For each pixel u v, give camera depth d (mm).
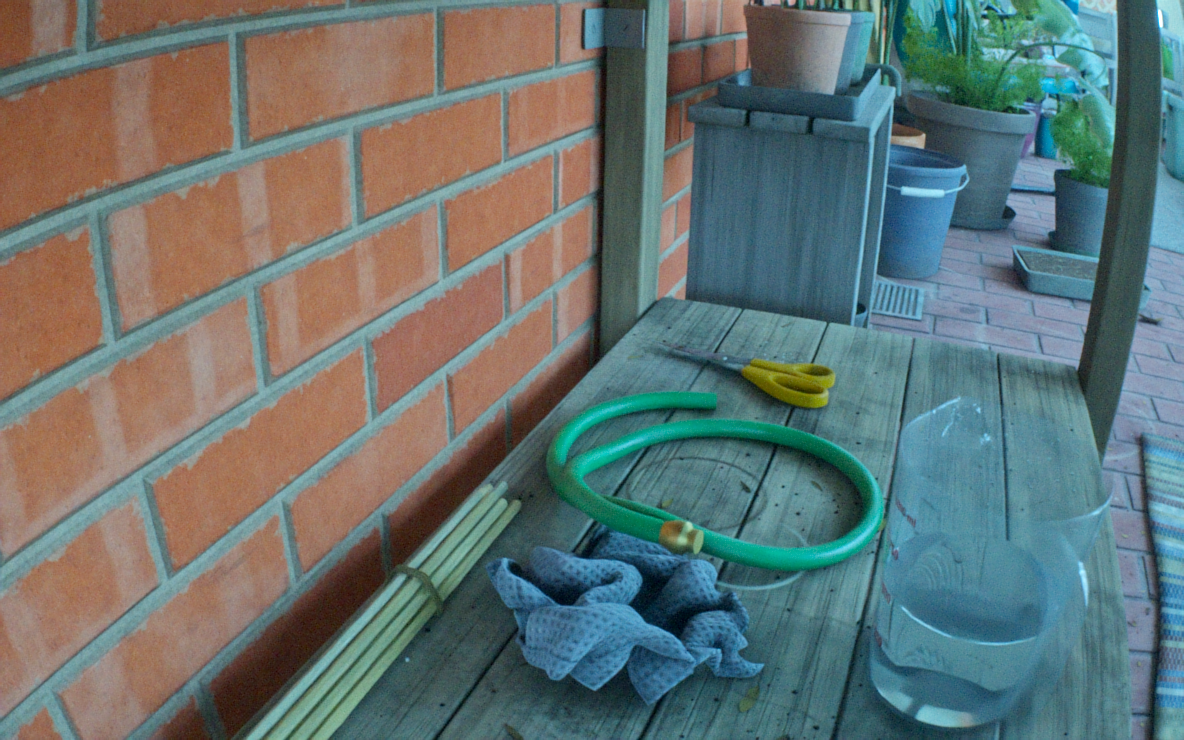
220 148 443
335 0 503
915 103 2297
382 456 652
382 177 591
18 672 349
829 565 584
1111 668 470
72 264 364
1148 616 847
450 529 586
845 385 847
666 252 1266
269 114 473
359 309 595
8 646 343
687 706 473
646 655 467
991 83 2157
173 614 462
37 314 349
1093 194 2036
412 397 686
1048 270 1864
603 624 444
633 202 959
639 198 955
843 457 694
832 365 889
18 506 350
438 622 535
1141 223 757
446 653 510
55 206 347
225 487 494
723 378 858
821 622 536
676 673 458
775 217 1112
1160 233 2483
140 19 367
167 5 381
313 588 592
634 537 553
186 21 396
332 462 597
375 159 579
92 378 388
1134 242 768
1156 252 2281
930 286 1866
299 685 445
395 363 649
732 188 1118
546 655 452
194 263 443
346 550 627
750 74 1231
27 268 338
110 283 392
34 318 347
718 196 1129
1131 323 797
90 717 399
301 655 588
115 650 419
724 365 868
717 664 480
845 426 772
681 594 515
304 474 571
